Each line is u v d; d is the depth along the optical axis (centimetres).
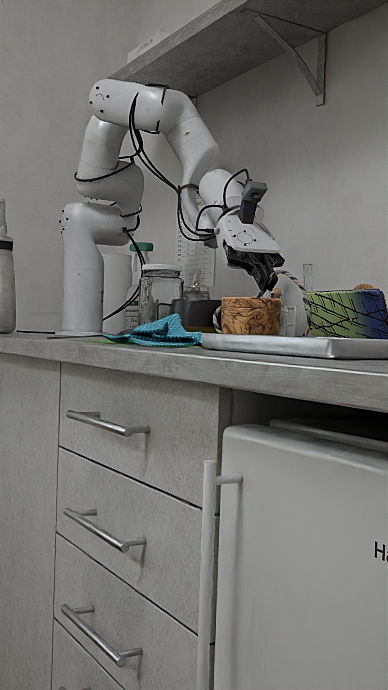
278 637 69.1
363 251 143.6
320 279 154.5
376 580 58.3
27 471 136.8
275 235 168.2
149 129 146.6
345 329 114.8
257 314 112.7
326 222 153.1
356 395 56.3
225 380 72.1
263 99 173.0
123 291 206.6
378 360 78.5
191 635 84.8
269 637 70.3
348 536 61.2
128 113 146.9
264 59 169.9
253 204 133.5
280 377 64.5
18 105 212.6
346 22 148.8
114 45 227.1
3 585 148.9
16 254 214.2
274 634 69.6
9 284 167.8
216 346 93.6
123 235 173.3
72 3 219.6
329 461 63.4
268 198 170.7
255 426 77.5
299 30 152.2
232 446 76.3
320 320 119.9
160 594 91.4
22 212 214.6
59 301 221.6
